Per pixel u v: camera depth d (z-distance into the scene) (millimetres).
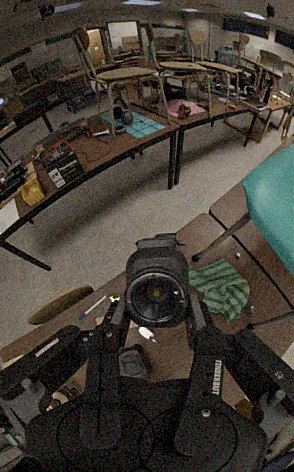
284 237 213
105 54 3429
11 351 503
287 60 1580
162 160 1930
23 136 3060
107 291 604
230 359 61
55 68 2933
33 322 562
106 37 2798
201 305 103
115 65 2608
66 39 2355
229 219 672
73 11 1518
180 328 510
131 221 1588
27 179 960
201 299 545
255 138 1971
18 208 873
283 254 216
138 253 103
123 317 92
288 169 274
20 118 1629
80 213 1711
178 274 93
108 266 1416
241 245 622
